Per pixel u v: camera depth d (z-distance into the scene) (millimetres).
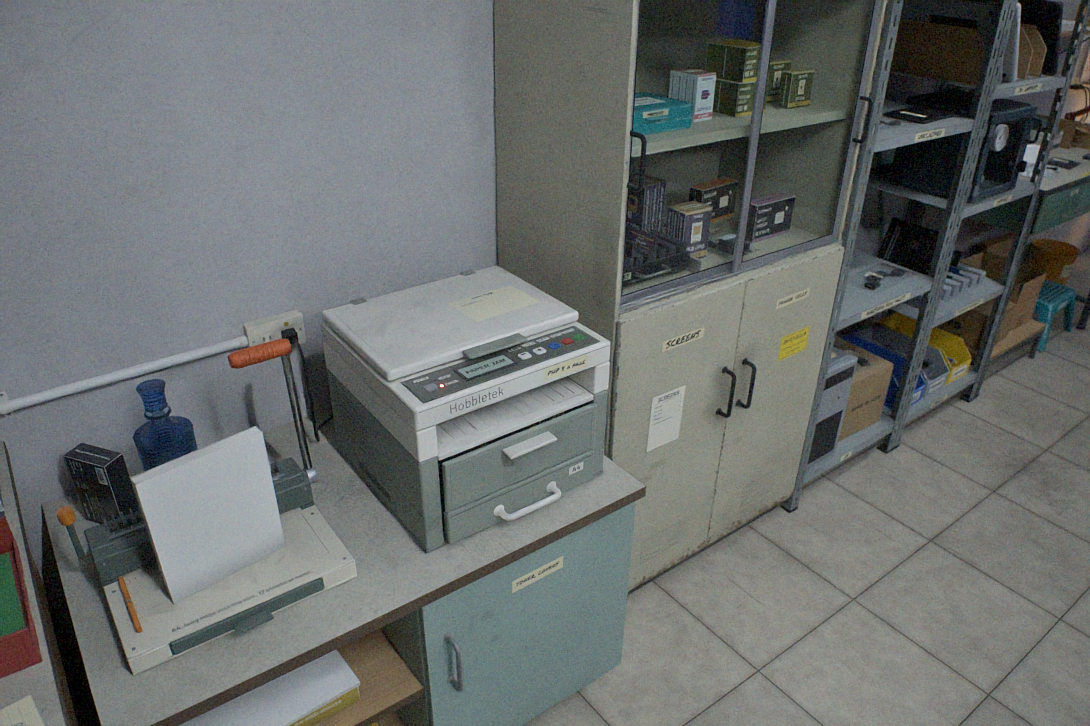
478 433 1376
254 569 1298
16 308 1332
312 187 1574
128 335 1470
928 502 2512
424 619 1358
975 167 2337
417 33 1573
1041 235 4034
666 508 1997
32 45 1193
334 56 1492
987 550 2315
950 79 2274
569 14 1456
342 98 1536
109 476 1373
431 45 1601
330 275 1678
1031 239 3969
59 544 1397
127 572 1268
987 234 3608
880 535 2373
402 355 1350
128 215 1385
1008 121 2323
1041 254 3861
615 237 1537
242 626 1215
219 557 1255
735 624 2064
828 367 2225
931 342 3095
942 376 2860
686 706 1841
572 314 1506
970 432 2869
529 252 1799
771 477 2268
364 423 1464
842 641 2014
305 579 1281
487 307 1521
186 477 1160
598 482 1590
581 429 1490
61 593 1593
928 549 2319
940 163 2420
